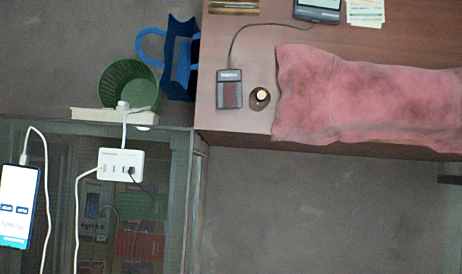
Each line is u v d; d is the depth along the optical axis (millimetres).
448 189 1858
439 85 822
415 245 1848
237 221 1854
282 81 874
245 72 923
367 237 1850
